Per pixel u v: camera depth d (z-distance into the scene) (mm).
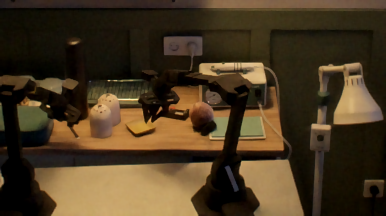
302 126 3628
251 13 3434
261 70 3389
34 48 3526
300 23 3445
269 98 3429
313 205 3496
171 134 3188
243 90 2646
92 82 3518
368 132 3620
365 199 3742
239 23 3451
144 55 3515
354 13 3423
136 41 3492
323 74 3269
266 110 3342
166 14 3445
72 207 2825
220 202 2767
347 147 3660
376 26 3441
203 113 3169
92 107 3376
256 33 3466
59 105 2977
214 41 3494
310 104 3589
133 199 2862
